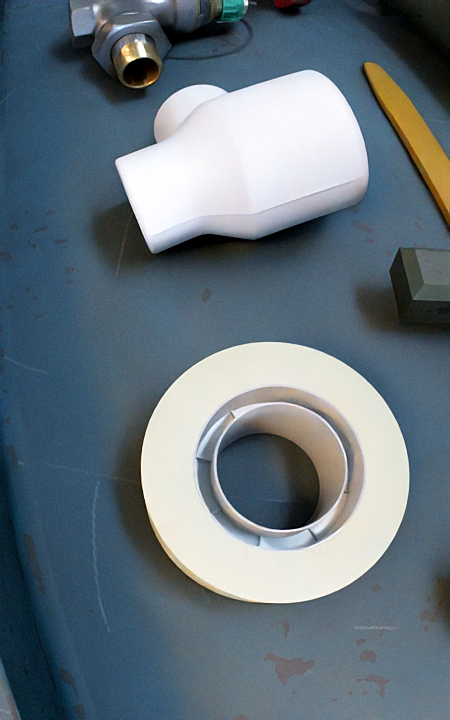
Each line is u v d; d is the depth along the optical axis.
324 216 0.158
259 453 0.121
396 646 0.102
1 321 0.127
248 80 0.190
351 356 0.136
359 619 0.105
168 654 0.097
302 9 0.235
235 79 0.190
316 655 0.100
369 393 0.110
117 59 0.162
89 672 0.092
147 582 0.104
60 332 0.129
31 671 0.075
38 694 0.073
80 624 0.097
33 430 0.116
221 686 0.094
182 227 0.127
